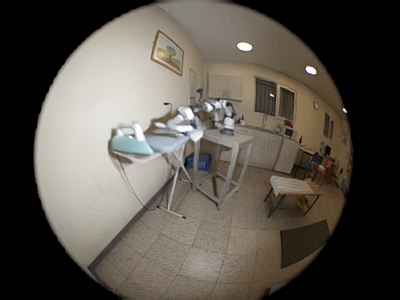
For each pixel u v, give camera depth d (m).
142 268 0.357
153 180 1.086
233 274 0.339
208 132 1.037
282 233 0.570
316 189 0.543
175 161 1.554
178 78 1.086
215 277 0.342
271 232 0.654
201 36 0.844
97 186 0.439
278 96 1.599
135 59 0.430
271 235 0.618
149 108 0.808
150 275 0.311
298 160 1.908
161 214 0.980
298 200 0.748
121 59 0.326
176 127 0.460
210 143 2.219
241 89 1.705
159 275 0.335
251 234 0.712
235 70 1.750
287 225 0.643
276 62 0.929
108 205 0.517
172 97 1.102
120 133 0.436
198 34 0.785
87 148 0.356
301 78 0.814
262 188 1.388
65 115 0.153
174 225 0.869
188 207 1.112
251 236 0.690
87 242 0.198
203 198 1.258
